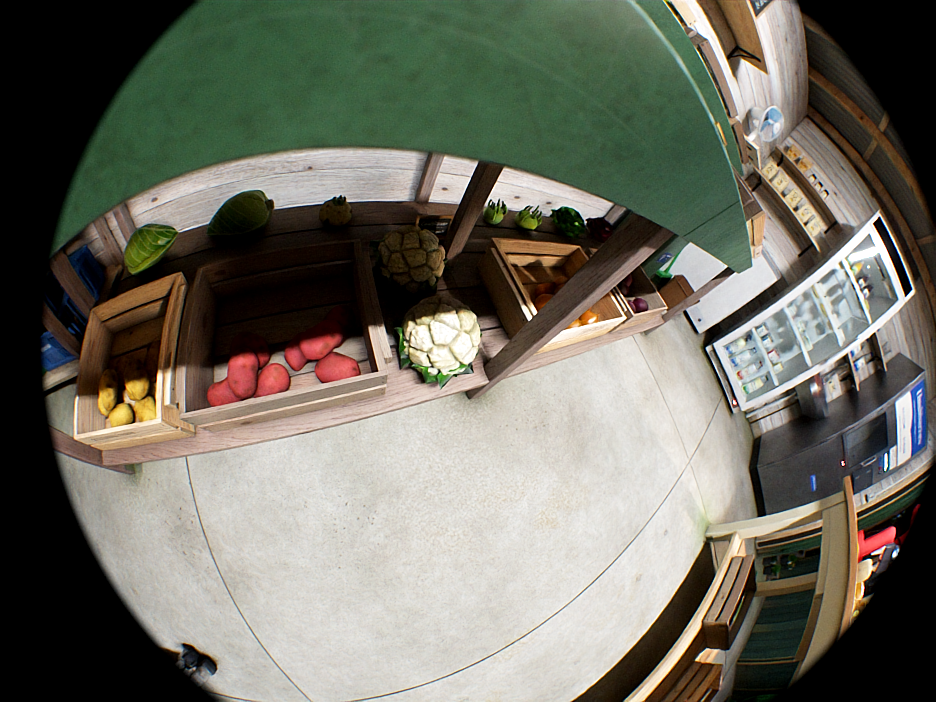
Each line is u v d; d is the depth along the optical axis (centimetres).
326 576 32.6
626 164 10.1
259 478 36.3
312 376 40.9
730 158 54.2
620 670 33.4
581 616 46.2
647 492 78.5
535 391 79.3
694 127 7.4
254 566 24.8
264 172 43.5
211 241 38.9
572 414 81.1
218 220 34.9
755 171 112.1
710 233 22.8
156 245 22.3
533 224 90.0
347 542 39.2
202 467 28.7
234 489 31.6
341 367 39.8
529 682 28.7
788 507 86.3
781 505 92.9
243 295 39.3
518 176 89.2
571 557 56.5
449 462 58.5
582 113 6.8
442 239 70.8
